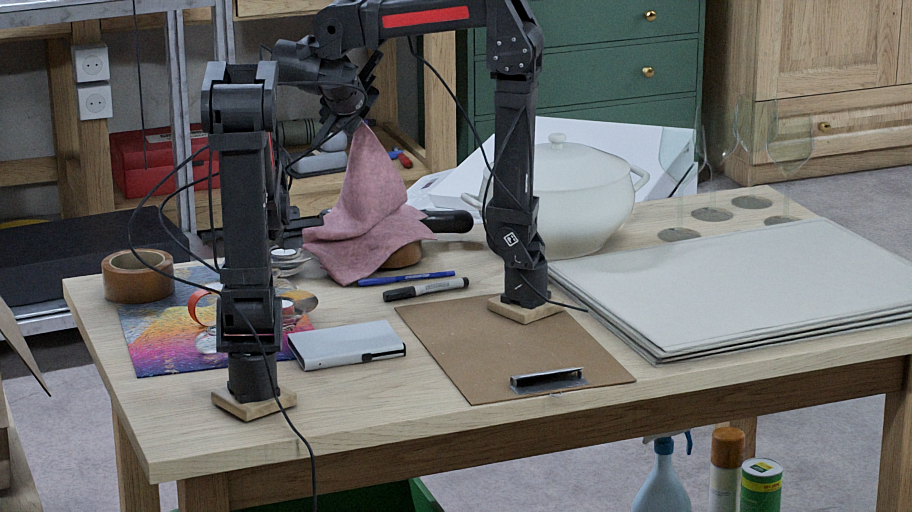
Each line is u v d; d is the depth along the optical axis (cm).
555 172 275.3
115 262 269.0
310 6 486.1
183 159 479.3
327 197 509.0
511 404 233.1
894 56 561.2
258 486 231.0
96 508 374.9
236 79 224.7
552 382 237.4
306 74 252.4
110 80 538.5
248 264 224.9
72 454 397.8
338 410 231.2
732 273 267.2
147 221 463.0
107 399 423.9
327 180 509.2
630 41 540.7
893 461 267.0
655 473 299.7
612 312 254.0
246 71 225.6
